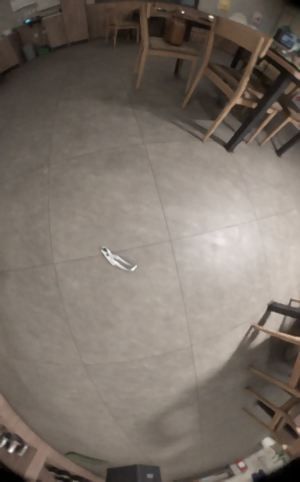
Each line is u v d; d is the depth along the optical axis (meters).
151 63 1.098
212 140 0.884
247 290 0.723
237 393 0.576
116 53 1.156
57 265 0.692
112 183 0.780
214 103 0.986
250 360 0.638
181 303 0.697
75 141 0.820
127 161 0.809
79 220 0.737
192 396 0.580
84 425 0.463
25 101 0.907
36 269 0.679
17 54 0.892
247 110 1.027
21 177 0.760
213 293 0.713
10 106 0.898
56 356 0.596
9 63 0.960
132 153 0.820
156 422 0.515
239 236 0.774
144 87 0.965
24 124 0.843
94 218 0.743
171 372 0.620
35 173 0.769
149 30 1.382
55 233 0.718
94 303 0.673
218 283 0.723
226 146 0.880
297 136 0.655
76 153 0.804
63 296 0.667
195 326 0.678
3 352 0.546
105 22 1.028
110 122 0.860
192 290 0.711
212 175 0.829
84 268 0.699
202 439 0.432
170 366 0.628
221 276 0.730
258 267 0.750
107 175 0.787
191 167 0.828
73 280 0.685
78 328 0.642
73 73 1.009
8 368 0.519
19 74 1.080
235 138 0.761
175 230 0.757
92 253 0.714
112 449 0.376
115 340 0.644
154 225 0.755
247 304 0.709
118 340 0.645
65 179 0.771
